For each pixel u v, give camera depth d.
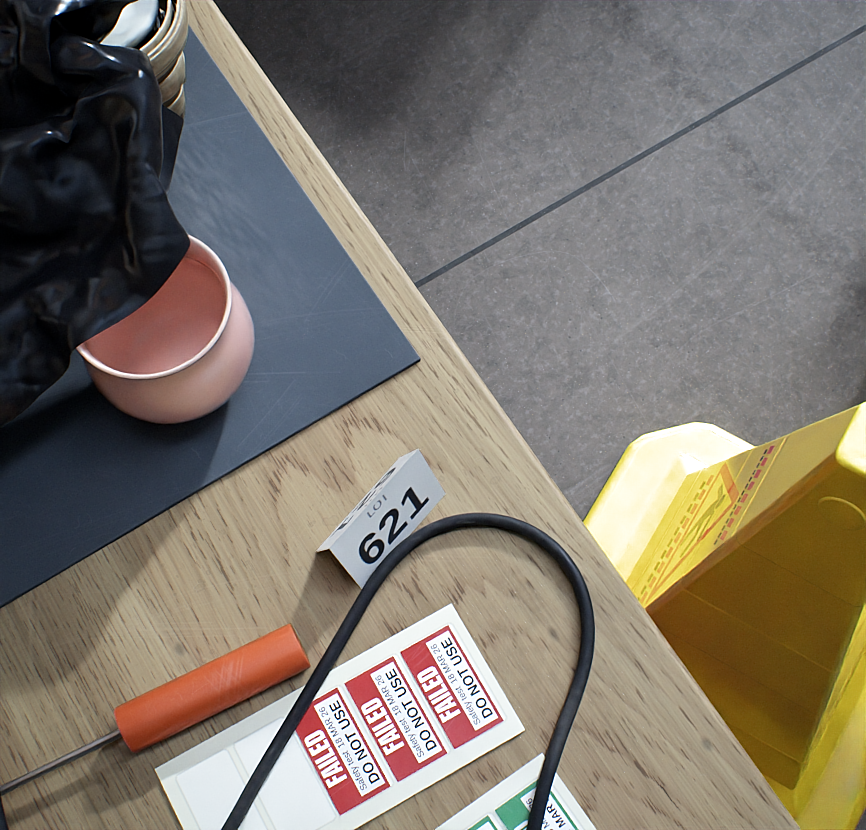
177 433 0.666
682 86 1.801
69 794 0.604
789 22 1.837
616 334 1.666
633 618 0.631
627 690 0.618
